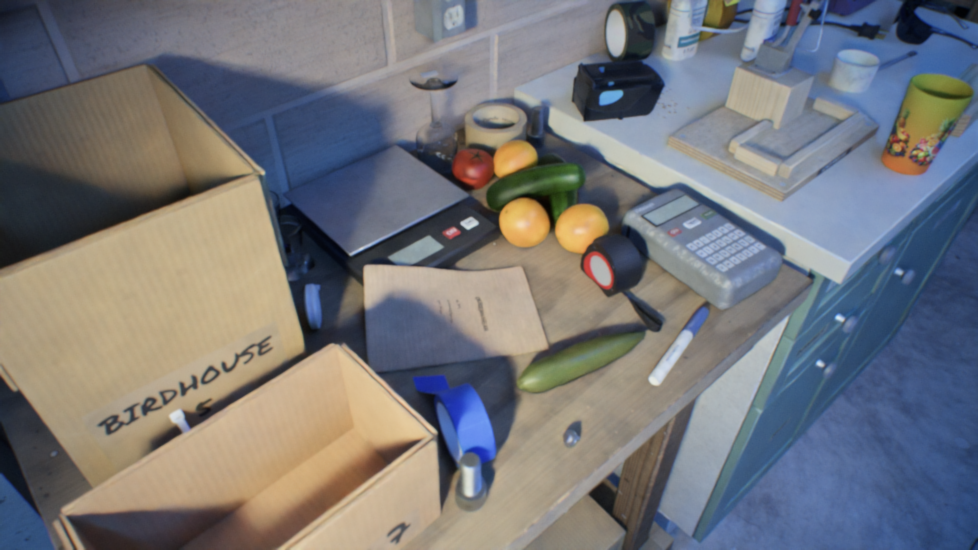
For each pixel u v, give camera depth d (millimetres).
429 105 1098
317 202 936
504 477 677
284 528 633
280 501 653
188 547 619
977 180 1377
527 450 699
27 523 844
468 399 649
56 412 570
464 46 1085
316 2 875
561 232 886
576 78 1131
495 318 831
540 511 650
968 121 1063
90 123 717
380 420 635
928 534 1557
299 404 633
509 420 726
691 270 849
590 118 1109
